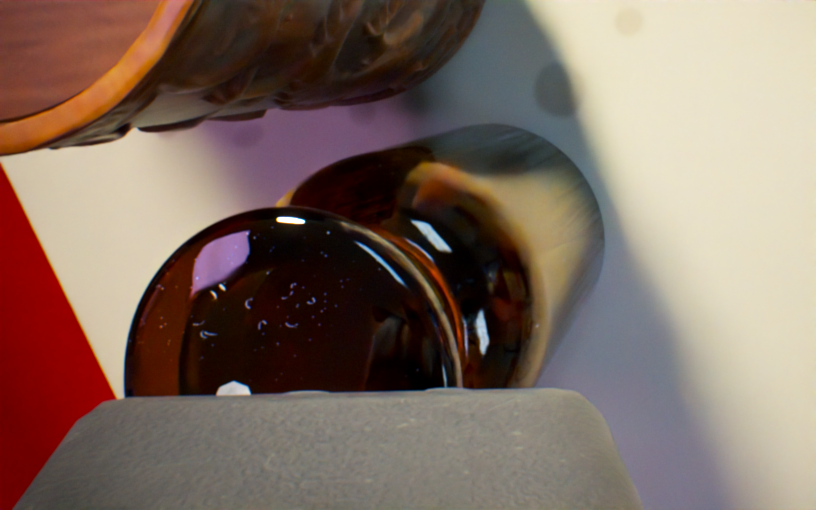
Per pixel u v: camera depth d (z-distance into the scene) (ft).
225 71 0.517
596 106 0.880
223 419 0.167
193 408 0.171
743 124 0.848
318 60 0.616
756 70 0.841
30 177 1.045
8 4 0.473
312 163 0.958
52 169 1.037
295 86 0.638
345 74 0.710
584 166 0.888
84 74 0.465
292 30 0.564
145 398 0.176
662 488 0.898
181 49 0.456
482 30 0.900
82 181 1.029
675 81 0.860
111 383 1.045
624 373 0.897
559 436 0.165
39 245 2.199
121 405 0.171
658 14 0.858
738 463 0.877
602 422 0.176
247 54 0.523
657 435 0.894
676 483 0.894
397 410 0.173
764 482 0.873
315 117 0.952
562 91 0.887
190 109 0.562
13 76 0.476
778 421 0.865
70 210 1.036
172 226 1.006
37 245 2.201
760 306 0.859
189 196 0.997
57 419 2.232
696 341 0.877
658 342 0.886
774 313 0.856
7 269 2.228
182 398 0.176
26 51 0.473
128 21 0.456
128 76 0.451
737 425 0.874
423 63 0.861
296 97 0.663
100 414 0.169
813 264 0.844
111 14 0.458
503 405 0.176
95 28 0.461
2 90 0.478
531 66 0.892
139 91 0.460
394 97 0.929
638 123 0.871
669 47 0.858
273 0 0.504
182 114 0.569
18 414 2.259
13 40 0.474
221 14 0.469
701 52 0.851
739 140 0.850
